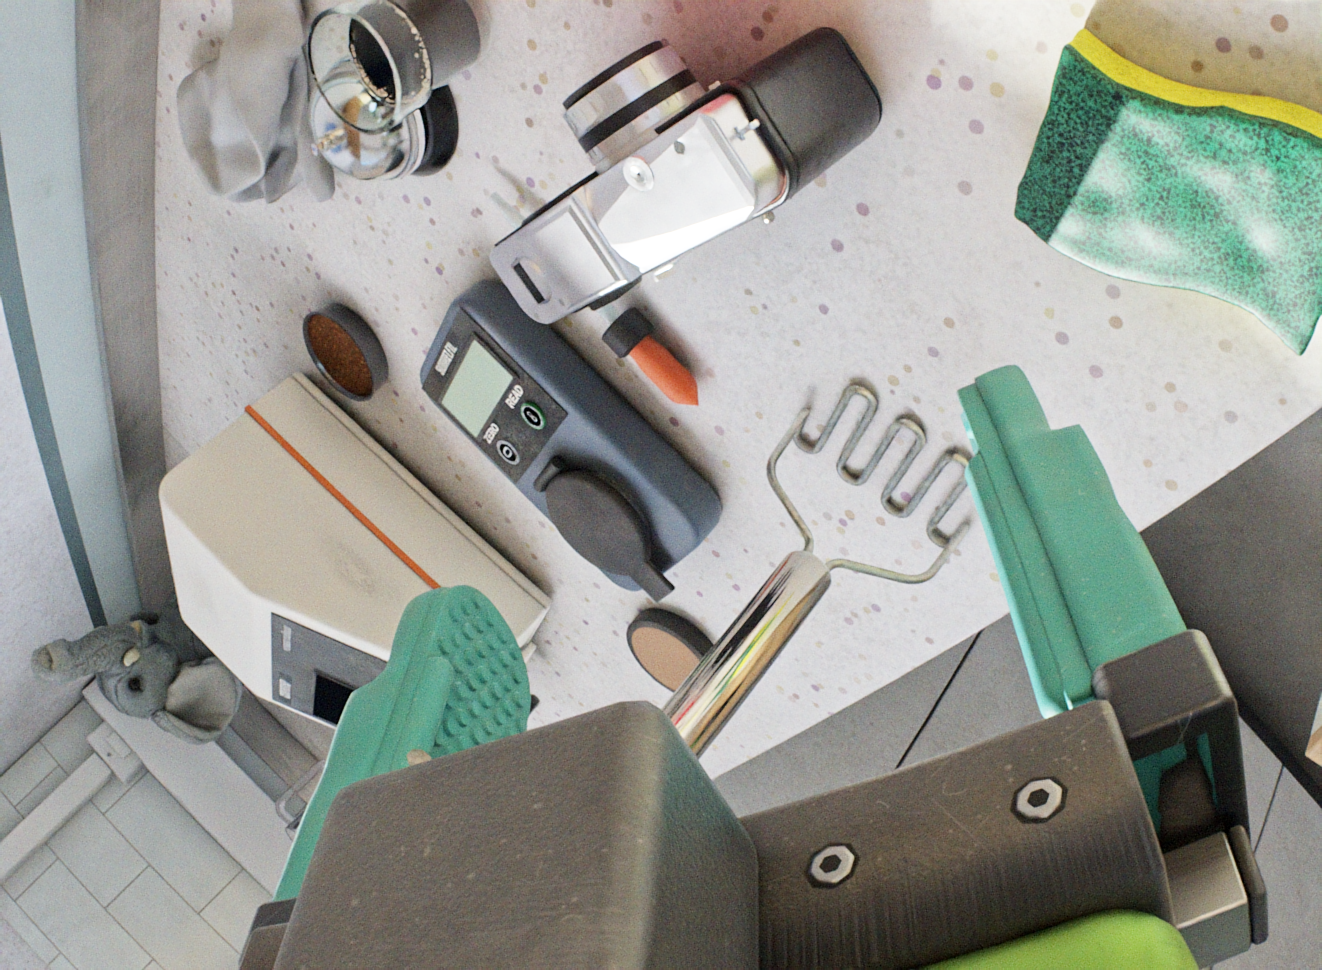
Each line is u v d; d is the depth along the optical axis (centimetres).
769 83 32.4
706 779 8.2
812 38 34.2
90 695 140.9
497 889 6.8
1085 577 10.9
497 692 18.0
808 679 61.6
